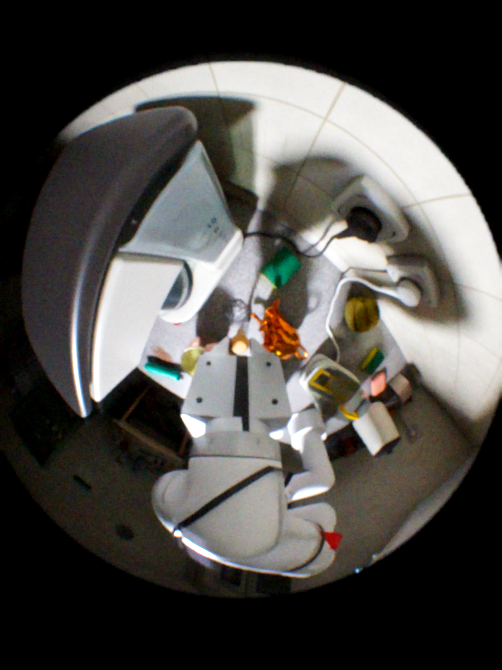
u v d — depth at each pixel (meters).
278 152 0.100
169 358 0.434
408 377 0.400
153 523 0.633
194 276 0.308
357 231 0.113
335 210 0.131
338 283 0.325
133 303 0.105
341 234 0.149
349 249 0.225
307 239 0.296
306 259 0.316
